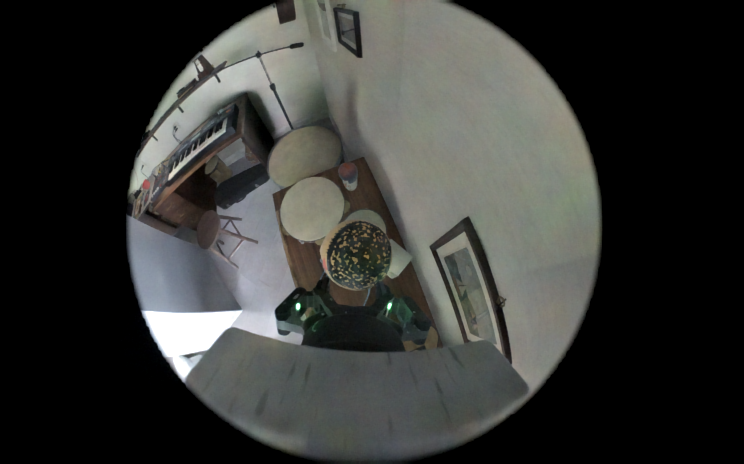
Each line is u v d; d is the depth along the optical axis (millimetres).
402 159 492
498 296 242
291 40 860
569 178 84
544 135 96
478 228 274
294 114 1637
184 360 832
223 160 1668
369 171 828
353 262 202
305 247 752
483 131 180
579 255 85
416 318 160
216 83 857
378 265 210
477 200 253
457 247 355
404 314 198
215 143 919
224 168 1568
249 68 925
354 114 792
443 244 410
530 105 94
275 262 1448
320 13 416
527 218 159
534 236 153
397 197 688
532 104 91
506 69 93
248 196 1630
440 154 305
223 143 945
